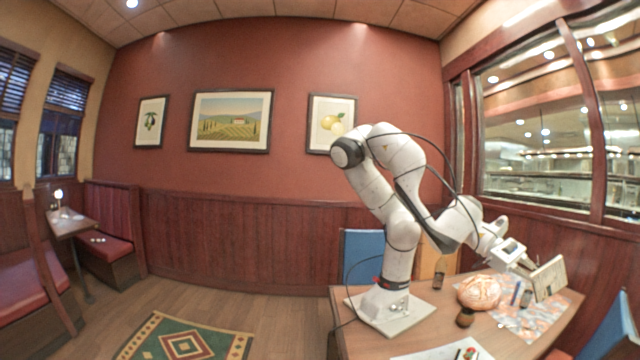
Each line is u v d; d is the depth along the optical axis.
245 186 1.884
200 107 1.790
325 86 1.931
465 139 1.740
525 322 0.469
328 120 1.933
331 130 1.940
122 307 1.019
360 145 0.605
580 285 0.437
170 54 1.721
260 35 1.837
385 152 0.574
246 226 1.890
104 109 1.612
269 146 1.872
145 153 1.742
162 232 1.787
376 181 0.704
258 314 1.593
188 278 1.830
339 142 0.623
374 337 0.575
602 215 0.399
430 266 1.409
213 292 1.794
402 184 0.557
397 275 0.686
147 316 1.104
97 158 1.628
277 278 1.938
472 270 1.507
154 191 1.758
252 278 1.911
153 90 1.720
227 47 1.803
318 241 1.969
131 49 1.619
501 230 0.495
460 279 0.944
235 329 1.337
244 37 1.818
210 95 1.797
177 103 1.769
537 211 0.975
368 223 2.016
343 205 1.976
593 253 0.405
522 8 0.762
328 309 1.784
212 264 1.861
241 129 1.848
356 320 0.669
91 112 1.430
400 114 2.021
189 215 1.821
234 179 1.870
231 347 1.124
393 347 0.521
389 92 2.002
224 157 1.852
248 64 1.839
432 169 0.530
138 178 1.739
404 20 1.799
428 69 2.043
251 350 1.146
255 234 1.902
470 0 1.237
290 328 1.466
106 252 1.139
